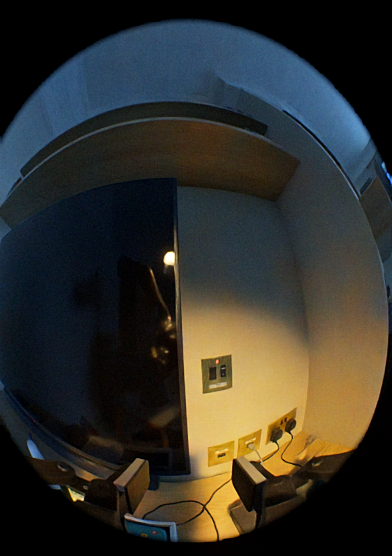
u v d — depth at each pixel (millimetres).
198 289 387
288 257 458
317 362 305
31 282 189
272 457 199
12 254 193
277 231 487
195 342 348
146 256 234
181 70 516
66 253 219
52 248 218
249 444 256
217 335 357
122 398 167
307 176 313
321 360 288
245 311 382
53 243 222
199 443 263
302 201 375
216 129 289
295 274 441
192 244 423
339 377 185
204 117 438
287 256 458
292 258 460
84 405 149
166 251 240
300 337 374
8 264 181
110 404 160
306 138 239
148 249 238
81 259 220
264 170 400
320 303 331
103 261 224
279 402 307
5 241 196
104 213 252
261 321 378
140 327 202
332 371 224
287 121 287
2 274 165
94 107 653
